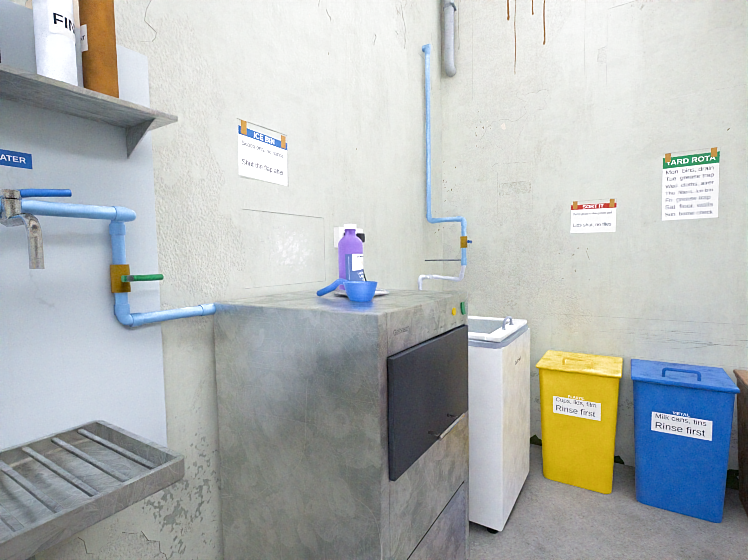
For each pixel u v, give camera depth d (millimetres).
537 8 2205
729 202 1826
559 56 2162
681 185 1915
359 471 886
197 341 1126
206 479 1159
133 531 989
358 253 1332
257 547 1092
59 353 843
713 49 1824
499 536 1594
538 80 2225
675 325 1963
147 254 993
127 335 957
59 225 838
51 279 829
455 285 2562
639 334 2045
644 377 1724
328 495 940
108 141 914
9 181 770
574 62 2126
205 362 1149
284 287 1407
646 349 2033
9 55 766
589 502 1801
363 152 1806
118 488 619
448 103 2510
